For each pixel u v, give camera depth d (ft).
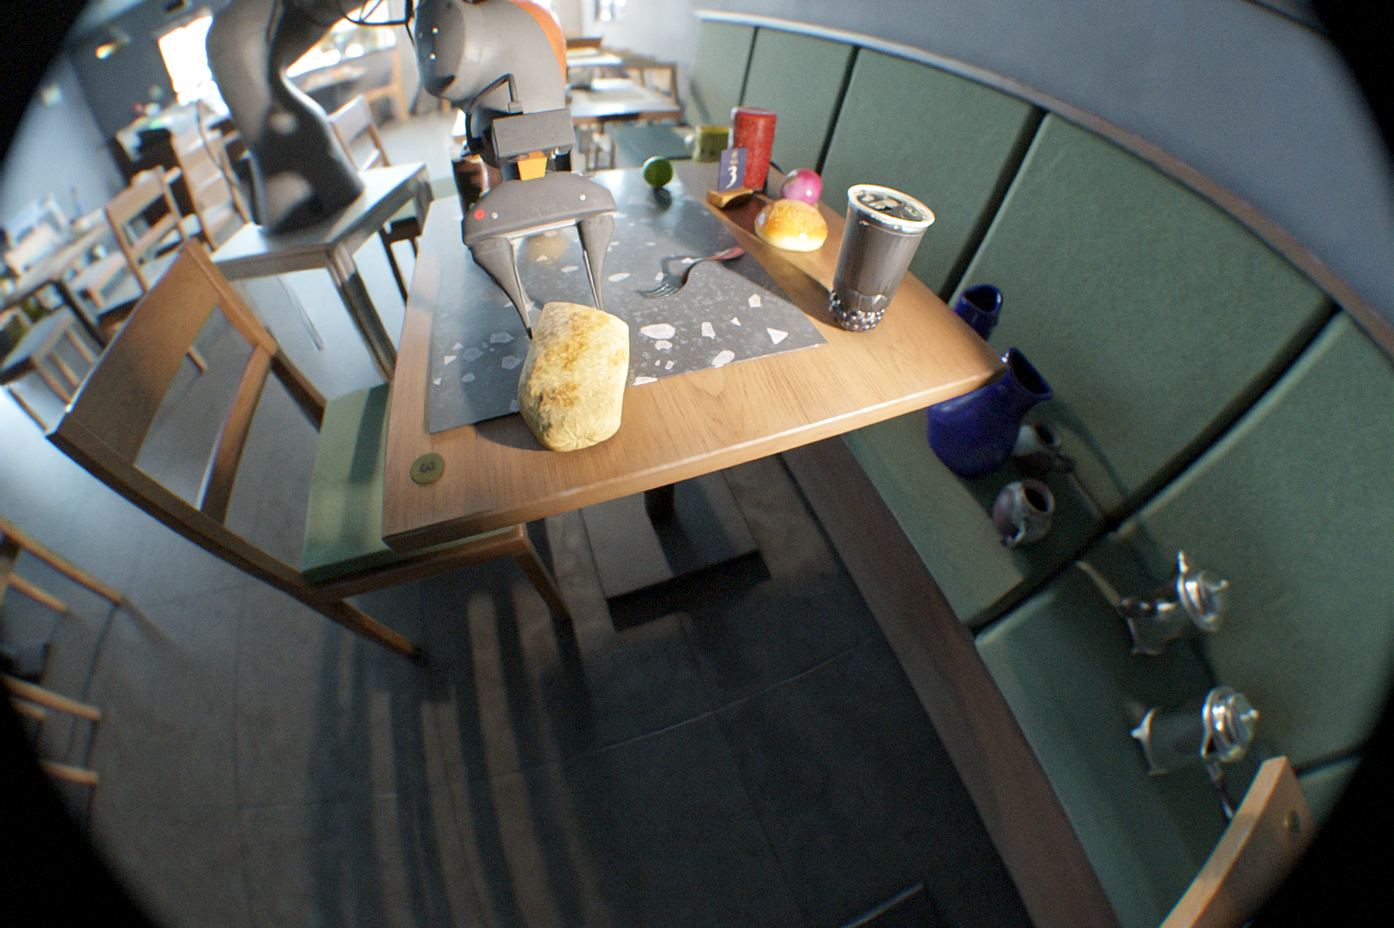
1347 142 0.627
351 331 5.170
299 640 2.699
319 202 2.098
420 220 2.956
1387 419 0.670
